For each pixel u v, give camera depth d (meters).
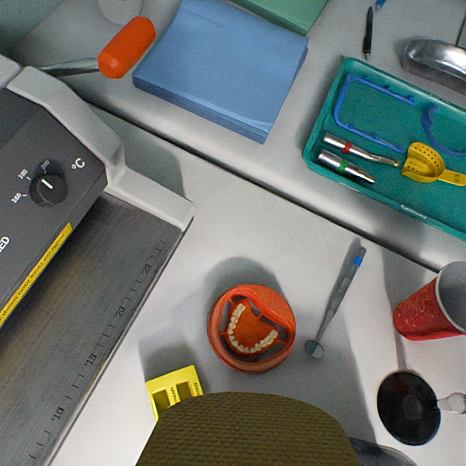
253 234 0.517
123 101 0.564
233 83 0.585
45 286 0.394
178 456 0.174
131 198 0.441
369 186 0.583
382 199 0.554
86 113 0.386
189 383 0.412
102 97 0.565
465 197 0.611
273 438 0.195
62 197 0.349
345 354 0.476
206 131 0.570
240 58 0.606
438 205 0.594
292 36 0.623
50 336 0.377
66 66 0.377
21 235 0.341
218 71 0.588
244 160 0.564
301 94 0.636
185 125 0.567
